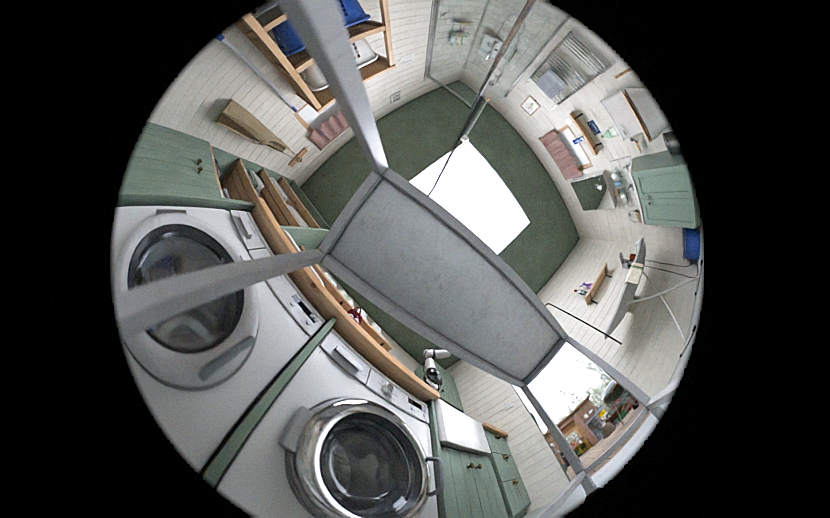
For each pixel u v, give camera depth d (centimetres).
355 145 179.7
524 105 121.2
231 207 41.9
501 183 188.8
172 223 12.2
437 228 52.9
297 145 124.0
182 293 7.4
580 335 104.4
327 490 8.6
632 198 61.3
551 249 197.8
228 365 15.8
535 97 97.8
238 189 79.6
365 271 55.0
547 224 192.5
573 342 50.9
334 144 165.7
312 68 42.9
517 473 37.6
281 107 71.4
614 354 55.4
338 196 189.9
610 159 67.4
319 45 5.1
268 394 20.2
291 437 15.8
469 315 57.2
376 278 55.3
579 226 181.7
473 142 178.0
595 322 96.2
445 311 57.0
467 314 57.2
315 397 31.0
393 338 216.5
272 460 9.0
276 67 32.9
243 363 21.4
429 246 53.8
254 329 27.1
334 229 49.8
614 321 61.4
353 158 182.6
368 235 53.3
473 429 64.5
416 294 56.1
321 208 191.9
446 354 115.3
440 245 53.7
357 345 63.2
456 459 39.6
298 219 130.7
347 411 31.1
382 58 60.9
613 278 99.7
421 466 26.7
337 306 62.2
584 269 152.6
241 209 48.0
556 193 184.8
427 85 148.7
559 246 196.9
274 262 28.3
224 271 15.9
